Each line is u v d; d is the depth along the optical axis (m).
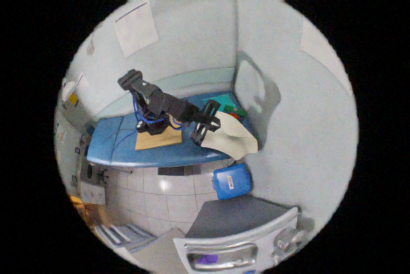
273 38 0.159
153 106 0.216
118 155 0.545
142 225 0.646
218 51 0.493
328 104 0.075
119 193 0.898
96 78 0.312
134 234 0.394
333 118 0.064
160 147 0.559
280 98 0.283
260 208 0.329
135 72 0.245
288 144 0.277
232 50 0.485
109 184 0.958
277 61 0.216
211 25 0.309
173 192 0.978
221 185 0.649
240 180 0.651
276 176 0.353
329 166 0.070
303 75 0.133
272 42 0.179
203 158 0.502
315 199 0.080
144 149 0.559
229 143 0.435
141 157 0.528
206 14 0.229
